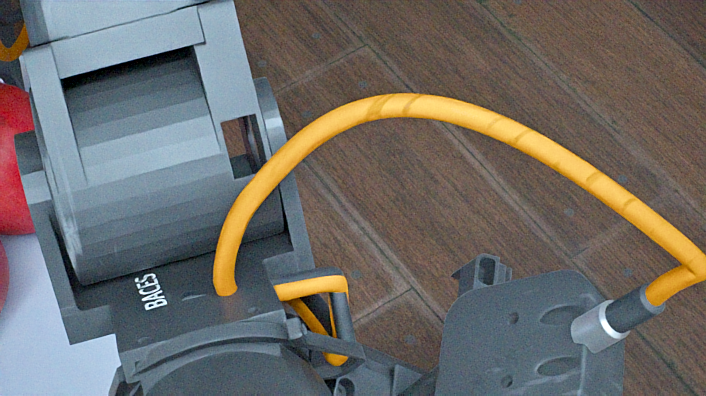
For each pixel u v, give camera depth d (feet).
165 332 1.123
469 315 1.227
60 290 1.194
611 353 1.173
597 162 2.189
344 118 1.026
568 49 2.342
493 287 1.229
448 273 2.070
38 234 1.172
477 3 2.416
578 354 1.127
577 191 2.155
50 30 1.125
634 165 2.183
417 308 2.034
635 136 2.219
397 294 2.050
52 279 1.189
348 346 1.192
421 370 1.382
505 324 1.195
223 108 1.143
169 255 1.198
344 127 1.032
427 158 2.206
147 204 1.145
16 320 2.015
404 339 2.002
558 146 1.003
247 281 1.191
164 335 1.117
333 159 2.211
